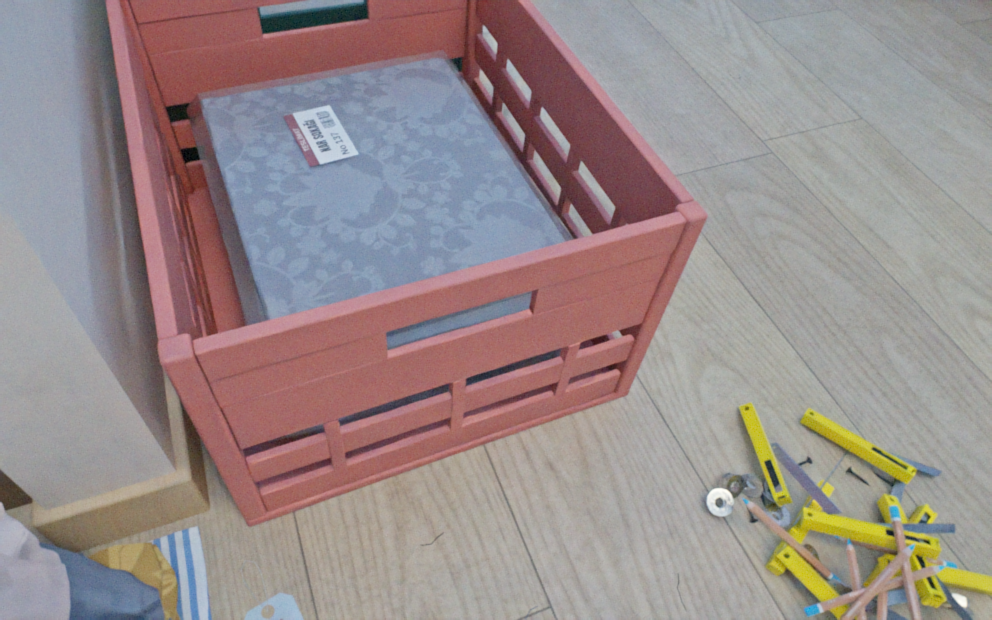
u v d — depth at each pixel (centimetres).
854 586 60.0
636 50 116.0
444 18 82.8
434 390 68.8
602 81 110.0
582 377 73.7
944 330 82.5
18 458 49.7
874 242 91.0
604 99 61.4
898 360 79.3
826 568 62.5
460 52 87.2
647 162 56.8
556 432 70.8
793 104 109.1
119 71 59.5
